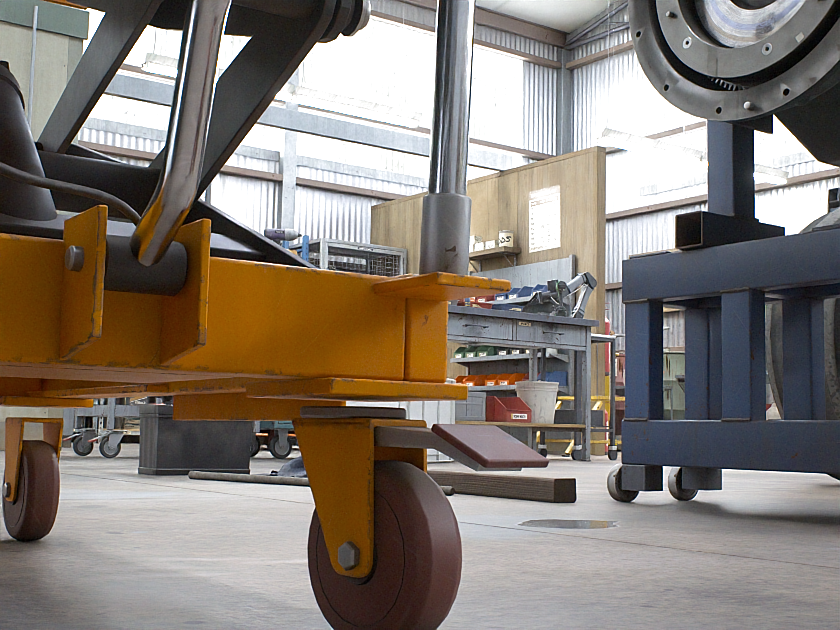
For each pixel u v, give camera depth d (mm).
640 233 12964
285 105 11683
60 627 818
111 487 2727
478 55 13391
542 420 6954
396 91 12660
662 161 12781
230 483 3061
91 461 4728
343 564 750
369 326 766
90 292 610
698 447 2394
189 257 655
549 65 13944
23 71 6510
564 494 2497
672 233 12578
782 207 11423
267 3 835
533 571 1218
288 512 2020
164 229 613
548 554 1397
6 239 636
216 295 705
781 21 2045
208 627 831
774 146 11547
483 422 6474
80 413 5557
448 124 749
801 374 2437
